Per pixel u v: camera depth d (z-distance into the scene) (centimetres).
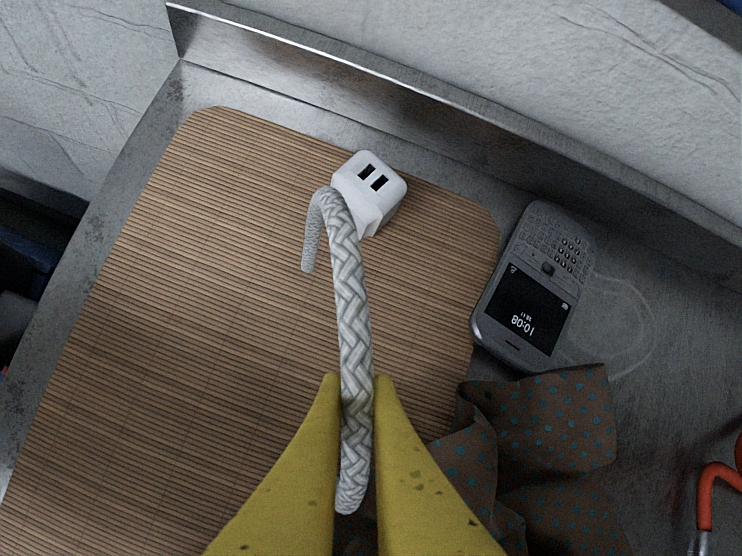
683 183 31.3
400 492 6.4
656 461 32.3
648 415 33.2
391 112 33.2
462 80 30.6
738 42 19.9
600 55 24.6
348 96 33.1
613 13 21.8
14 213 115.8
